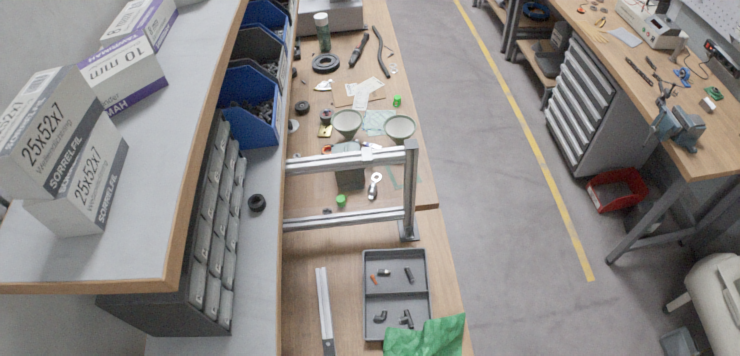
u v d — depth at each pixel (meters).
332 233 1.159
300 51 1.717
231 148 0.736
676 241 2.003
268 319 0.586
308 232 1.164
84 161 0.283
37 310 0.367
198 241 0.554
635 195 2.068
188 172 0.343
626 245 1.762
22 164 0.218
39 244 0.292
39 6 0.397
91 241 0.294
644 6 1.790
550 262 2.000
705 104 1.433
